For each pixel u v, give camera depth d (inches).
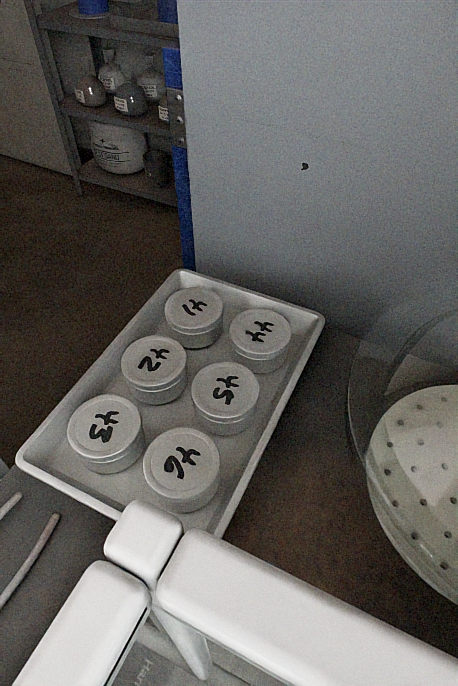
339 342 20.86
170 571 2.96
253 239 24.02
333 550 14.94
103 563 3.01
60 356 63.43
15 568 14.59
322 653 2.65
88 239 81.02
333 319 25.45
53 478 15.34
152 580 3.03
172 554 3.12
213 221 24.39
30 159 97.31
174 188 83.27
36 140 92.30
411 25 14.71
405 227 19.71
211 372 17.79
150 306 20.83
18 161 99.65
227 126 20.16
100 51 81.89
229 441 17.49
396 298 22.53
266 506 15.91
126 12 66.22
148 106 76.85
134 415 16.49
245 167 21.20
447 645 13.20
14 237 81.48
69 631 2.73
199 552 3.02
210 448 15.64
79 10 68.92
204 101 19.82
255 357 18.59
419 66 15.40
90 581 2.91
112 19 63.42
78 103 77.79
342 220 20.86
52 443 17.00
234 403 16.85
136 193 83.43
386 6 14.66
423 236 19.62
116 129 79.03
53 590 14.17
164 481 14.87
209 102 19.74
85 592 2.86
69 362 62.73
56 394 59.25
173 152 24.59
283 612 2.79
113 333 66.24
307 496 16.14
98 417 16.45
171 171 87.29
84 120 94.93
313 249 22.73
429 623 13.57
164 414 18.29
